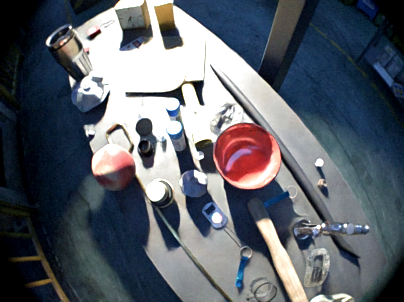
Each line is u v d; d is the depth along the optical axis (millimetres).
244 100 431
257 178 371
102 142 420
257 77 475
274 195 381
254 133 373
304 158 405
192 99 420
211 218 365
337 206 368
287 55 426
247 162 386
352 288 295
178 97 455
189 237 356
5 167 1098
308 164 401
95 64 504
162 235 357
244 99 432
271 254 314
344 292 295
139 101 453
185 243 352
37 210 1137
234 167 382
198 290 319
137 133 405
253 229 360
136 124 410
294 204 374
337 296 278
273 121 434
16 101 1398
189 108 415
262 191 384
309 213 366
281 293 311
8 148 1164
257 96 456
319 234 269
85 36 562
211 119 426
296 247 344
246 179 373
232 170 380
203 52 496
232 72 480
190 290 319
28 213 1012
